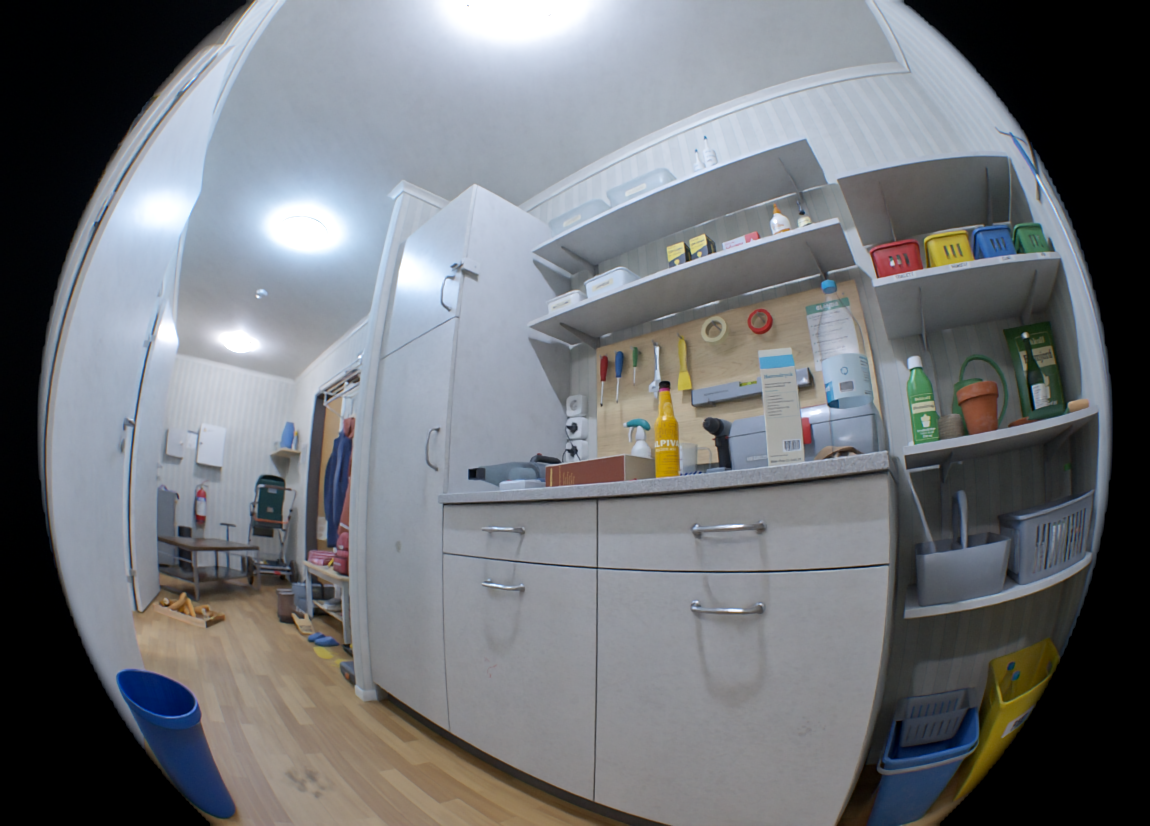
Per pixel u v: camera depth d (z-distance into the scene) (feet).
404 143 5.840
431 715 4.295
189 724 1.514
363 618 5.530
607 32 3.992
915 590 2.764
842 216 4.025
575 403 6.119
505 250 5.715
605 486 3.177
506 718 3.536
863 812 1.941
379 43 3.746
